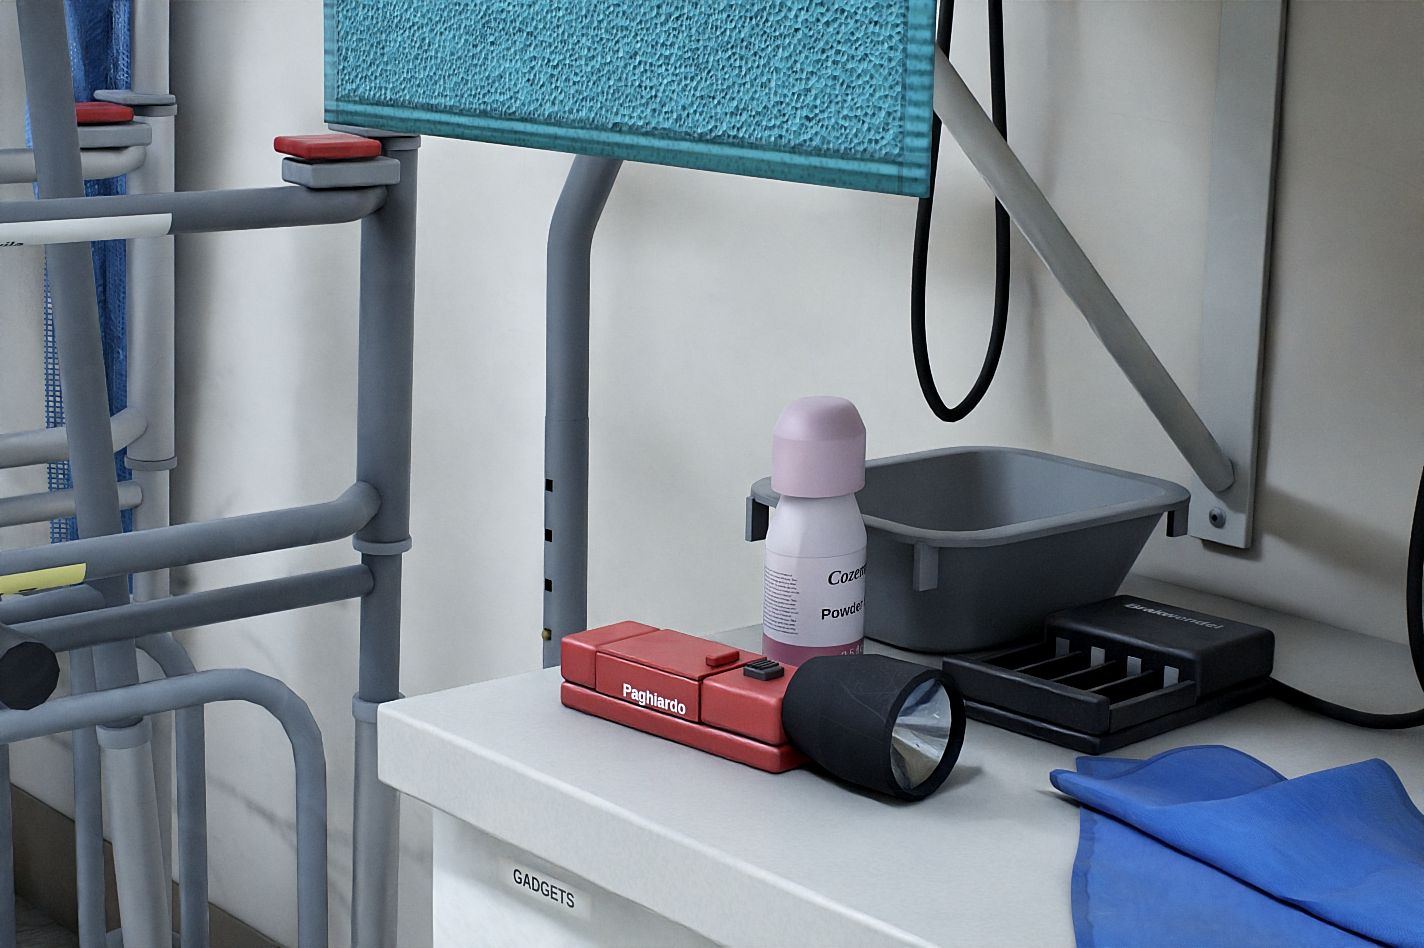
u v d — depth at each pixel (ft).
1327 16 3.461
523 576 5.094
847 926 2.484
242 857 6.150
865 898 2.512
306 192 4.413
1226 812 2.613
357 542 4.815
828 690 2.798
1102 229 3.815
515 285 4.996
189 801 5.086
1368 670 3.347
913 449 4.186
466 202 5.092
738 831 2.693
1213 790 2.779
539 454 5.002
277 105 5.609
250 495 5.909
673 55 2.483
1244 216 3.585
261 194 4.355
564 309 3.965
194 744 5.066
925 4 2.215
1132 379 3.502
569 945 2.999
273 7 5.573
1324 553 3.572
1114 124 3.773
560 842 2.845
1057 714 2.992
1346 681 3.295
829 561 3.154
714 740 2.931
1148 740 3.032
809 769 2.900
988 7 3.821
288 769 5.925
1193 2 3.634
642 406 4.730
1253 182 3.566
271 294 5.726
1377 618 3.516
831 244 4.280
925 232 3.797
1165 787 2.795
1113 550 3.445
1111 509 3.378
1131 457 3.825
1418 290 3.402
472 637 5.262
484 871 3.122
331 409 5.586
